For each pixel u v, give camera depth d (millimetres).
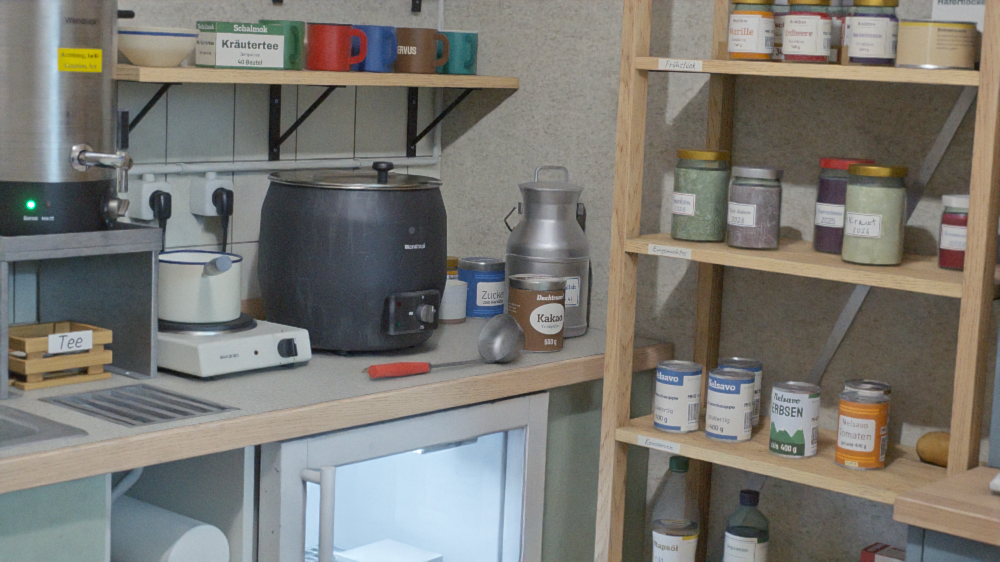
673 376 2749
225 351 2538
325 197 2715
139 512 2429
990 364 2643
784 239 2838
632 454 3067
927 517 2154
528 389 2746
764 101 2887
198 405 2361
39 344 2411
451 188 3400
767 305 2913
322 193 2718
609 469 2790
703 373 2964
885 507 2787
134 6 2814
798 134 2847
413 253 2753
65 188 2388
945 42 2366
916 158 2703
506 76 3278
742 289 2946
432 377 2632
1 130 2354
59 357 2441
